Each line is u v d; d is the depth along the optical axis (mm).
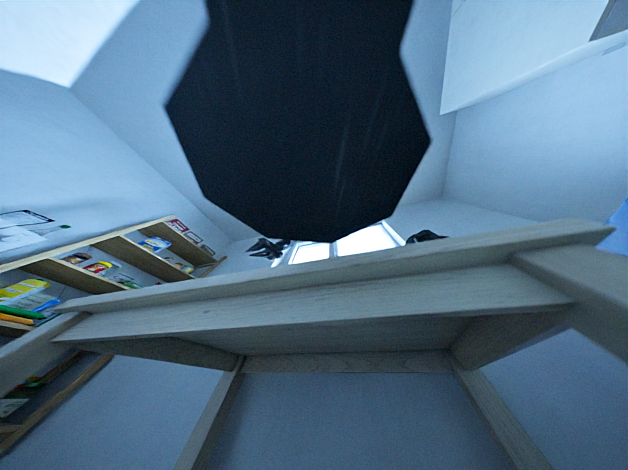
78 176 1114
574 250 136
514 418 311
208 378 611
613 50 555
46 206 956
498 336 234
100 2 134
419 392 429
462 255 159
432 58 1046
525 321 182
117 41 1026
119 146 1393
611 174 645
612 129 610
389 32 79
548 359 422
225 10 75
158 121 1325
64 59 159
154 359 373
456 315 138
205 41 82
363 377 490
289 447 400
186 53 1055
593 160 677
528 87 800
